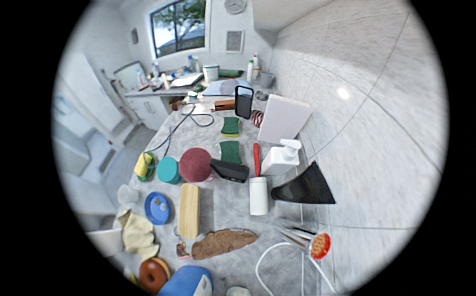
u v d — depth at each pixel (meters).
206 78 0.668
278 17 0.300
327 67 0.171
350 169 0.092
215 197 0.187
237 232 0.116
